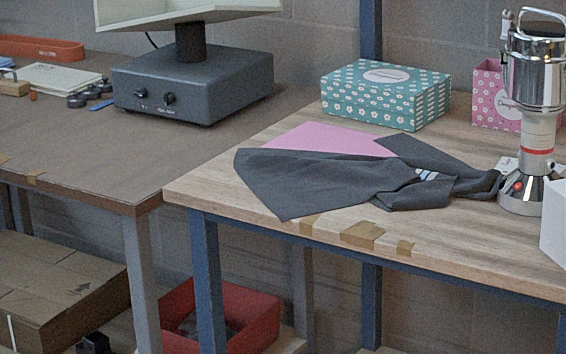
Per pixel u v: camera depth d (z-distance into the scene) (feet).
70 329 8.670
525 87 5.172
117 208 6.245
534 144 5.363
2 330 8.663
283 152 6.353
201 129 7.264
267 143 6.522
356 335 8.864
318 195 5.752
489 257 5.019
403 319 8.507
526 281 4.809
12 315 8.498
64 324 8.592
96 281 8.983
